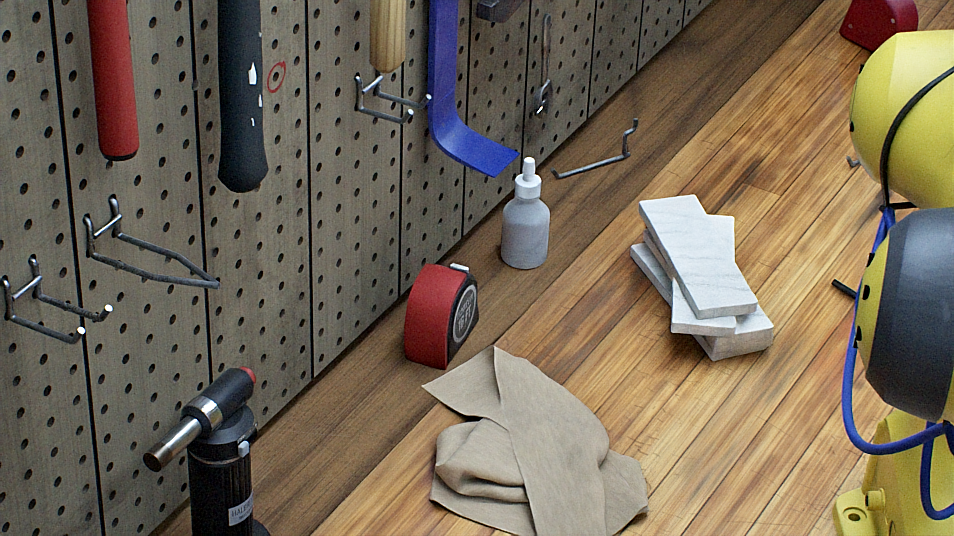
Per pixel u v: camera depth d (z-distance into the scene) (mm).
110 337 1351
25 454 1310
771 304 1694
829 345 1653
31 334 1272
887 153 1264
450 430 1526
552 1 1790
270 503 1534
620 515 1478
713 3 2166
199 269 1281
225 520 1438
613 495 1492
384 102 1578
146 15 1267
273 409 1586
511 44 1745
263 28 1390
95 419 1369
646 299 1693
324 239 1567
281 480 1555
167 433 1368
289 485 1551
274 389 1577
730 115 1925
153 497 1470
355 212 1597
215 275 1443
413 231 1699
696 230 1687
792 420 1578
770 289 1710
